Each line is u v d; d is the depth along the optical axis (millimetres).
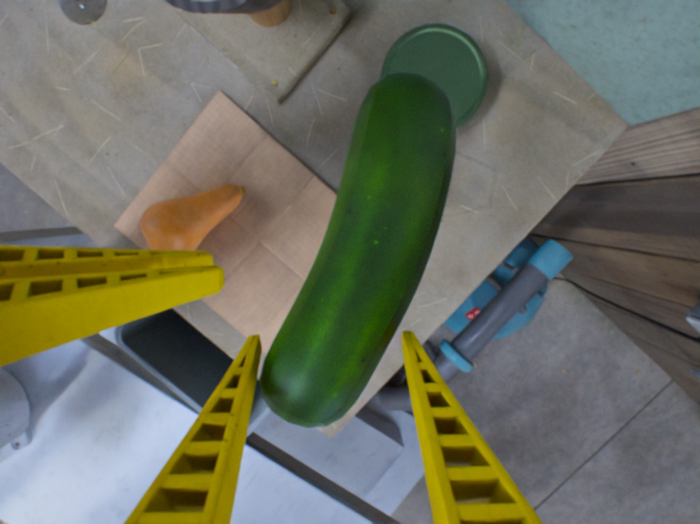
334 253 147
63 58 465
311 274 151
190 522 92
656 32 333
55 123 476
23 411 631
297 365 133
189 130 469
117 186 485
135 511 94
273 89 447
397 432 1187
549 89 456
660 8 313
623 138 514
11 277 105
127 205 488
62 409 640
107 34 460
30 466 657
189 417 635
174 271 116
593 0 354
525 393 1430
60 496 663
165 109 471
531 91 456
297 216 480
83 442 647
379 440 1124
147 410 636
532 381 1422
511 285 507
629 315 1154
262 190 477
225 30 439
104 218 491
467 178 472
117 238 494
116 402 635
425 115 152
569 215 867
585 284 1234
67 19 459
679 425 1432
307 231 482
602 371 1410
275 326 501
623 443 1448
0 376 621
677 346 1050
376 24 451
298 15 435
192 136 470
